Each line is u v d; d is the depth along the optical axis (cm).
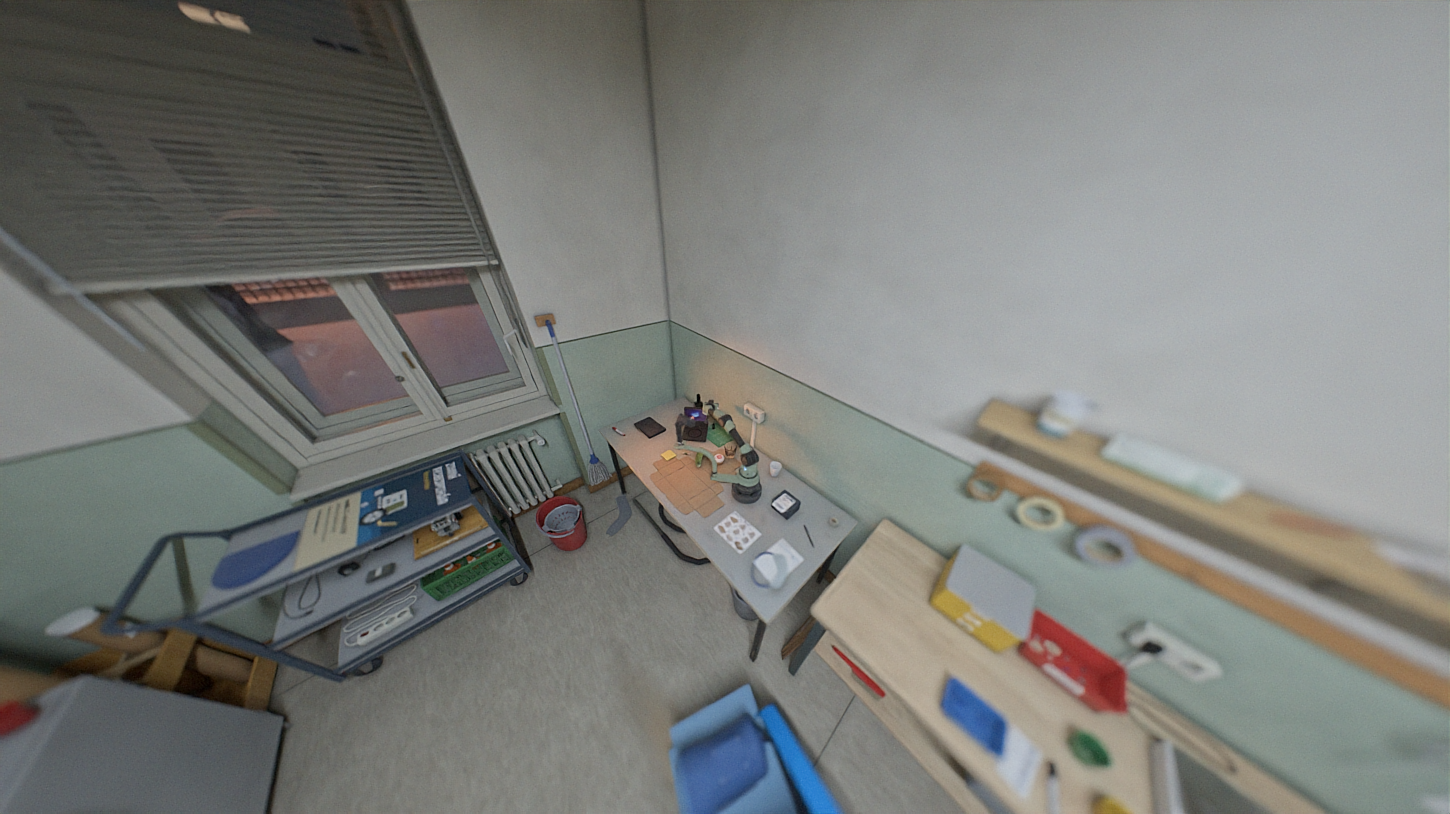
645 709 148.5
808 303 135.9
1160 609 86.8
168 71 82.4
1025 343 87.1
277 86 100.2
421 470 159.1
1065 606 105.3
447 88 112.9
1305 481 62.0
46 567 102.1
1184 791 73.4
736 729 106.8
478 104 119.8
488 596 186.8
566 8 123.1
